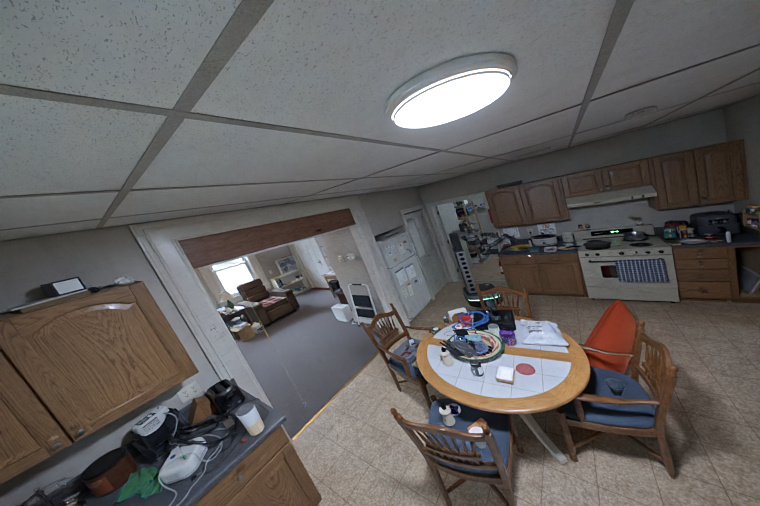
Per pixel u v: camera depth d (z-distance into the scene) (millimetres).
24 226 985
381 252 3373
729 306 2510
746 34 643
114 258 1445
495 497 1402
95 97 340
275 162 871
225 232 1949
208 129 515
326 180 1496
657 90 1054
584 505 1288
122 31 253
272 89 415
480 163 2694
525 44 450
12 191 608
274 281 6011
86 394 1089
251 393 1849
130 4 228
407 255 3786
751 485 1227
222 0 244
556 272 3264
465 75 462
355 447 1885
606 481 1365
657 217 2982
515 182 3439
